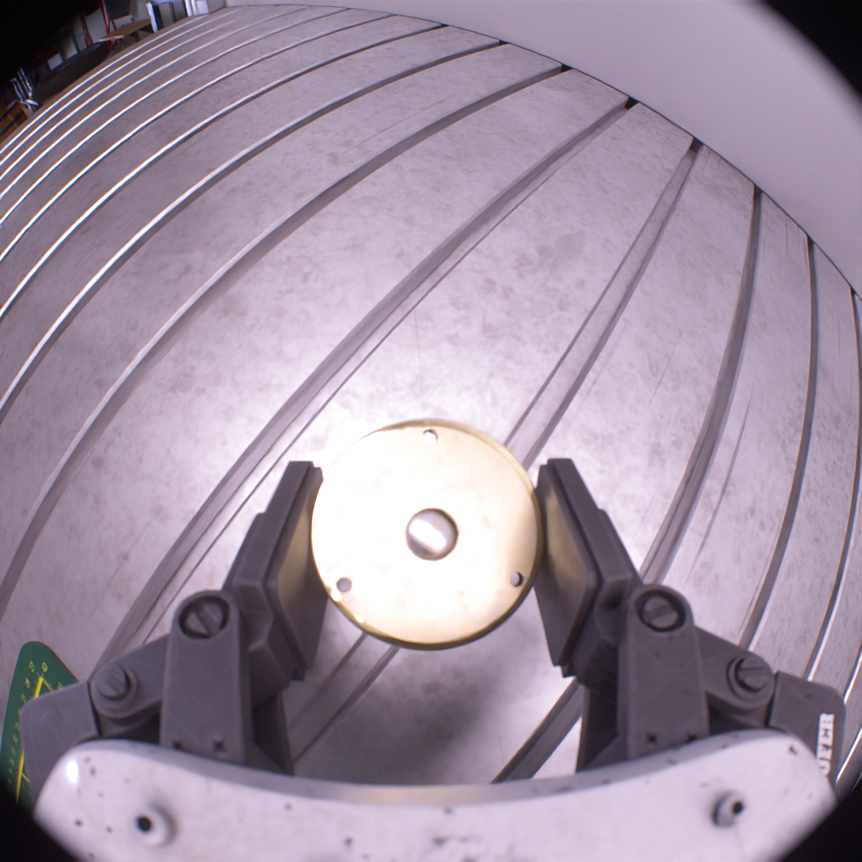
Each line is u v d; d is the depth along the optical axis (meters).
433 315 0.135
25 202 0.147
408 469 0.088
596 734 0.055
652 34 0.156
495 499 0.088
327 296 0.134
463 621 0.081
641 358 0.139
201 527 0.115
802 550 0.123
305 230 0.143
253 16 0.245
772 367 0.148
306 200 0.149
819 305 0.172
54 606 0.093
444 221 0.149
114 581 0.100
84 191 0.148
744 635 0.118
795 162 0.162
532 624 0.109
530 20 0.199
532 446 0.138
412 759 0.095
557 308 0.141
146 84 0.191
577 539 0.069
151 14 0.409
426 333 0.133
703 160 0.199
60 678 0.083
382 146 0.162
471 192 0.156
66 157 0.163
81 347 0.121
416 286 0.152
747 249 0.190
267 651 0.059
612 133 0.190
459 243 0.158
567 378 0.147
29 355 0.118
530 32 0.210
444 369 0.130
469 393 0.128
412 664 0.104
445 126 0.185
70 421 0.113
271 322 0.130
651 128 0.202
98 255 0.135
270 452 0.129
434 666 0.104
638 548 0.118
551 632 0.079
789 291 0.168
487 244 0.147
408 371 0.129
